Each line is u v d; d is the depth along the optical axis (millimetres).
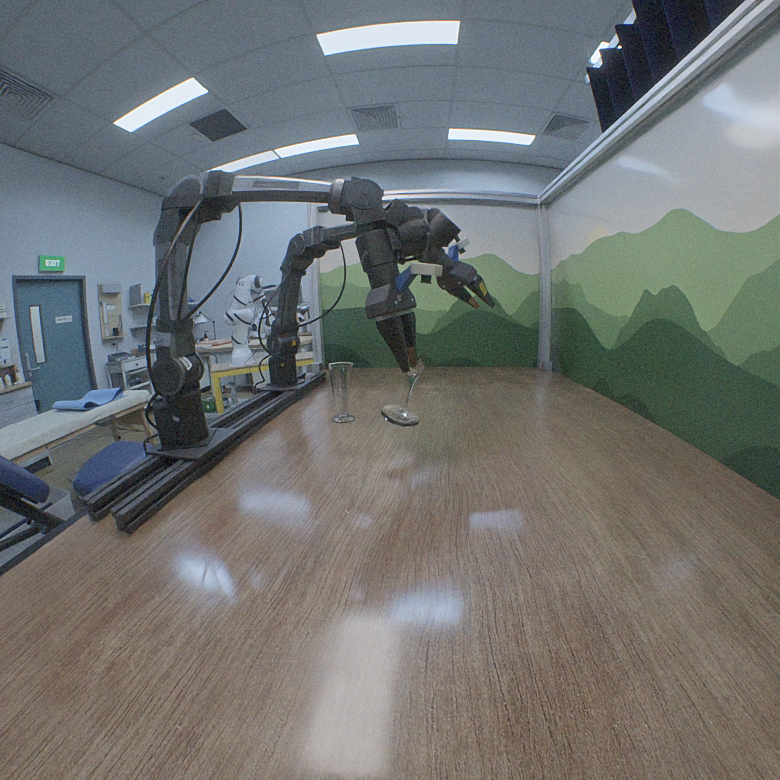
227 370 1837
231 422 623
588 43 1120
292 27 1189
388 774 82
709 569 163
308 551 274
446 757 90
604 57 524
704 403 378
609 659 127
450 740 100
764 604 103
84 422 1238
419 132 3038
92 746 57
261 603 205
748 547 162
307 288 4152
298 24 1170
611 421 571
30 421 1102
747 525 188
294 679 141
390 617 199
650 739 67
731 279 284
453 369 1211
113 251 2920
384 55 1628
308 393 903
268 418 650
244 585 222
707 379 369
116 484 308
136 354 3526
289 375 841
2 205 1212
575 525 282
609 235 643
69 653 102
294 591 223
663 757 55
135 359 3207
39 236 1733
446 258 576
